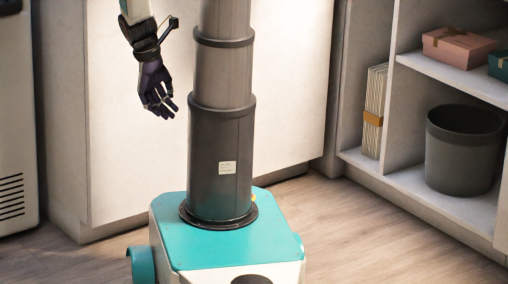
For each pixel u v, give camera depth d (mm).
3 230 3139
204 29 2660
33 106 3057
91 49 2875
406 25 3220
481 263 3164
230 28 2641
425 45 3226
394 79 3271
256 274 2625
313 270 3096
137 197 3140
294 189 3507
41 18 3023
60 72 3010
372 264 3136
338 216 3367
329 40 3371
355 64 3429
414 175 3404
